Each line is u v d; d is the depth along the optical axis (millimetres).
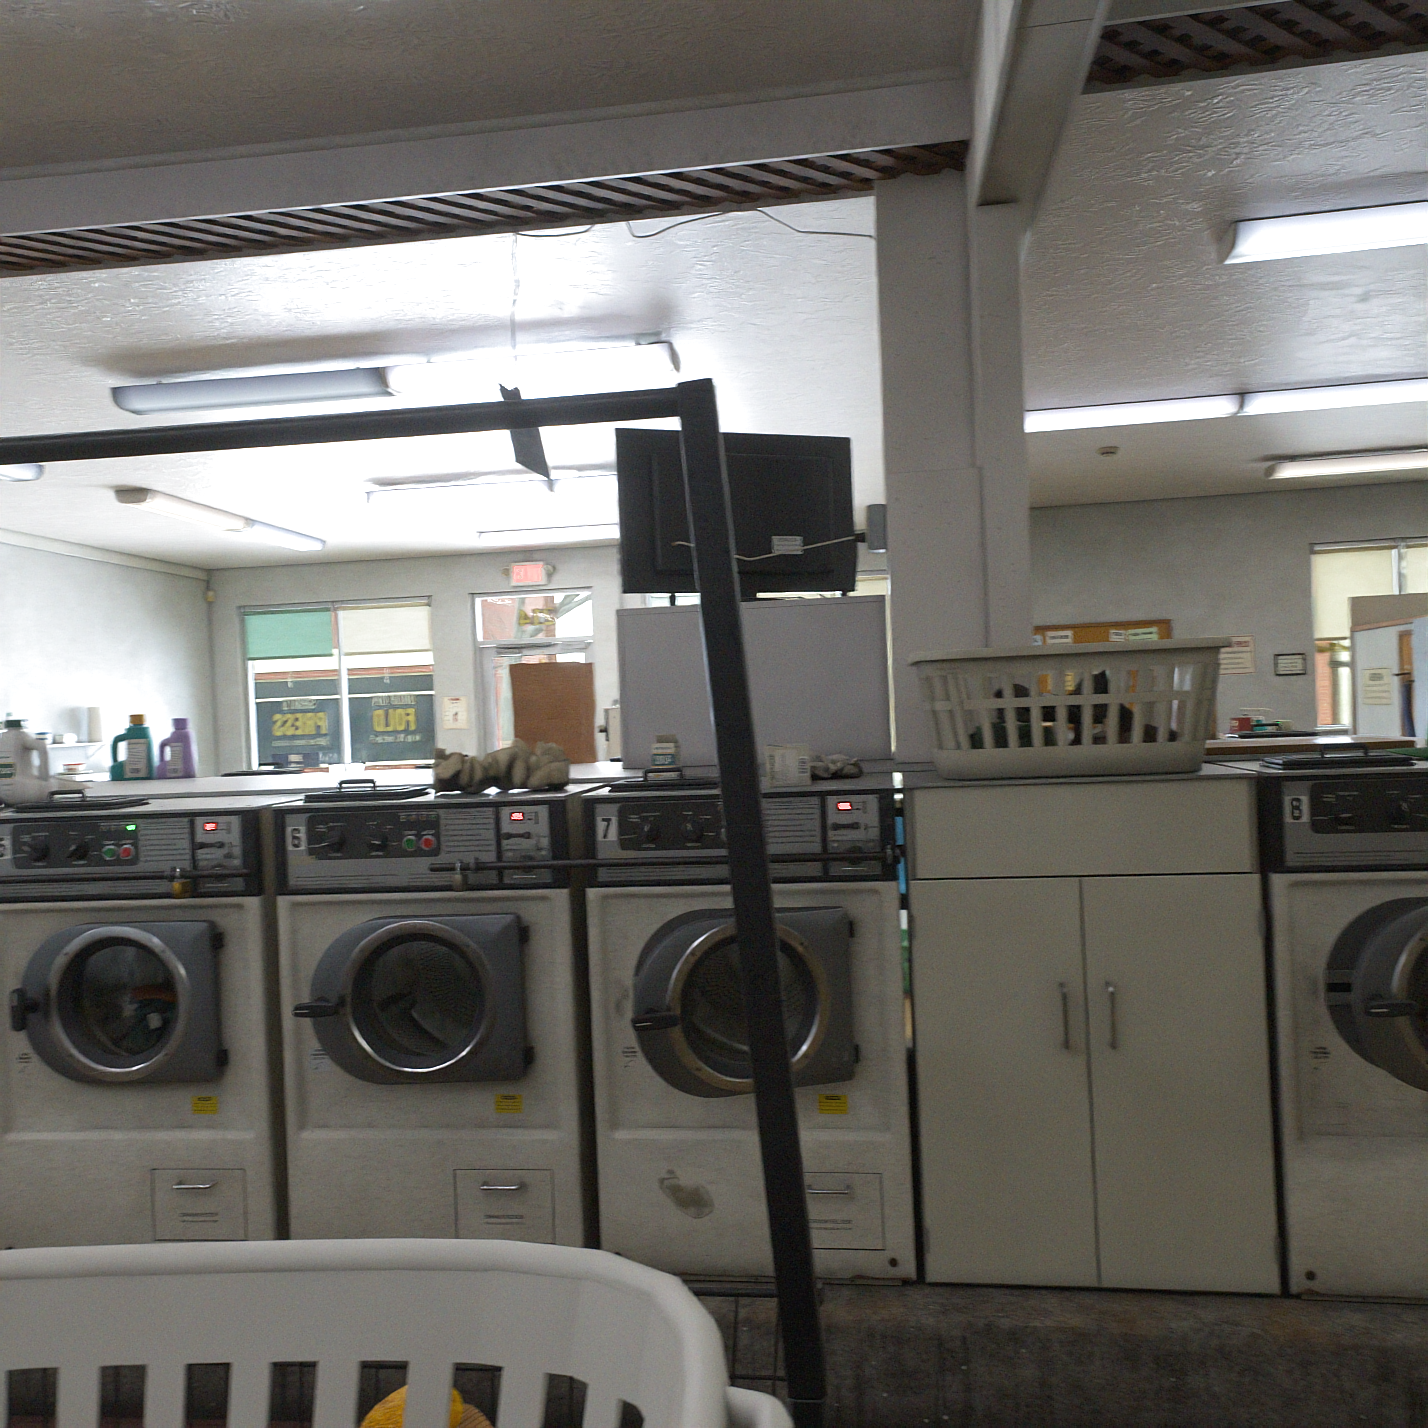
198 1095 2791
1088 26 2279
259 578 11657
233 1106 2780
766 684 3413
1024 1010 2522
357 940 2656
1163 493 10229
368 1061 2656
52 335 4775
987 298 3038
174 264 3676
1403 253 4788
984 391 3043
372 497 7912
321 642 11639
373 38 2805
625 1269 694
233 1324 738
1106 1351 2386
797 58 2960
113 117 3124
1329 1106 2454
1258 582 10408
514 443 3390
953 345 3302
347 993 2655
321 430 1325
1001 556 3045
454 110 3140
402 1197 2715
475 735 11391
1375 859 2425
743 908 1269
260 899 2754
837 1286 2583
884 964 2561
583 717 4204
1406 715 6075
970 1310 2463
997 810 2523
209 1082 2787
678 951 2443
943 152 3189
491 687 11506
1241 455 8727
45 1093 2843
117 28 2740
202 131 3207
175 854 2778
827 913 2529
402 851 2704
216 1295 742
